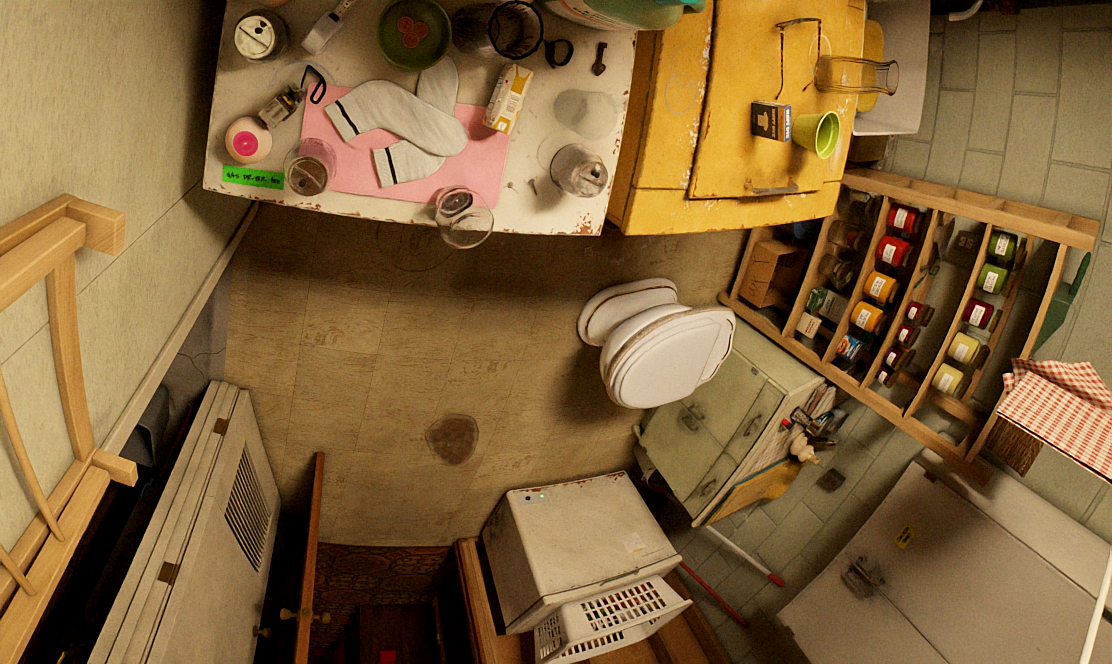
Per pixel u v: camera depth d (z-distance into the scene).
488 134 0.706
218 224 1.076
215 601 0.562
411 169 0.696
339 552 1.463
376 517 1.490
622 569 0.734
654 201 0.701
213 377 1.552
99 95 0.473
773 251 1.342
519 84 0.667
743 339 1.203
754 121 0.683
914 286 0.536
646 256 1.575
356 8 0.722
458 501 1.495
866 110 0.942
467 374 1.551
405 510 1.493
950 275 0.458
